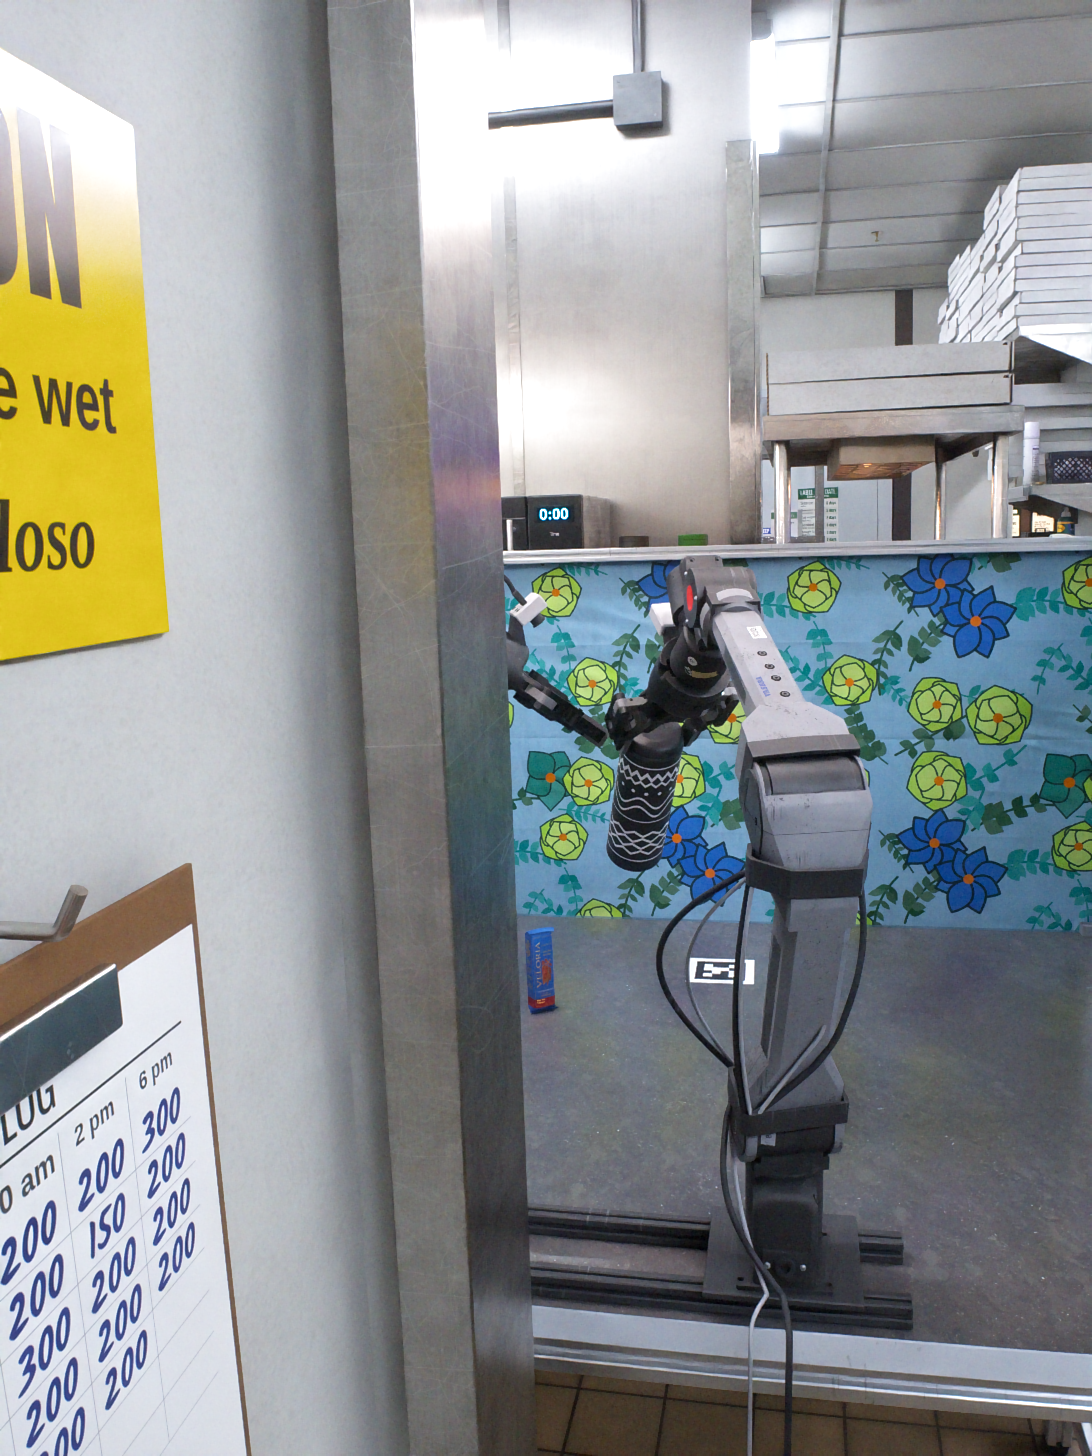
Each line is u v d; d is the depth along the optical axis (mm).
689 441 2707
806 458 2646
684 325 2666
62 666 415
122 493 445
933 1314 926
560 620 1871
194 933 468
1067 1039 1418
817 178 5341
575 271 2696
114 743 447
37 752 401
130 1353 416
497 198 2704
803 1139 929
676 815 1885
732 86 2560
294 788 611
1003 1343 888
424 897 647
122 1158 414
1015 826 1781
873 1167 1150
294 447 609
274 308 584
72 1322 382
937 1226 1046
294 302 607
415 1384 702
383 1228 703
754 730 879
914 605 1758
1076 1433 1695
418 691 628
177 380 492
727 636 998
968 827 1796
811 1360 916
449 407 635
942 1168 1142
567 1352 979
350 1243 687
